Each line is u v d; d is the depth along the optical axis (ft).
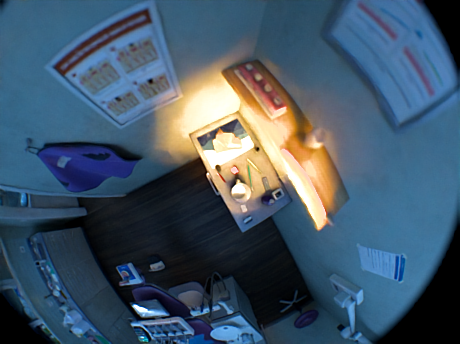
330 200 1.417
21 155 1.006
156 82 1.687
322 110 1.420
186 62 1.665
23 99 0.646
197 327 2.559
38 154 1.164
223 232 5.478
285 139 1.636
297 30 1.113
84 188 2.521
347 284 1.421
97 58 0.970
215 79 2.254
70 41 0.667
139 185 5.701
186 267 5.024
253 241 5.332
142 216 5.650
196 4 0.992
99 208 5.679
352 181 1.315
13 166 0.946
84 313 1.734
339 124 1.264
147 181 5.754
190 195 5.917
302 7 0.861
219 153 3.491
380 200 0.912
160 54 1.346
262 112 1.734
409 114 0.440
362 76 0.738
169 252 5.219
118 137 2.279
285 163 1.564
